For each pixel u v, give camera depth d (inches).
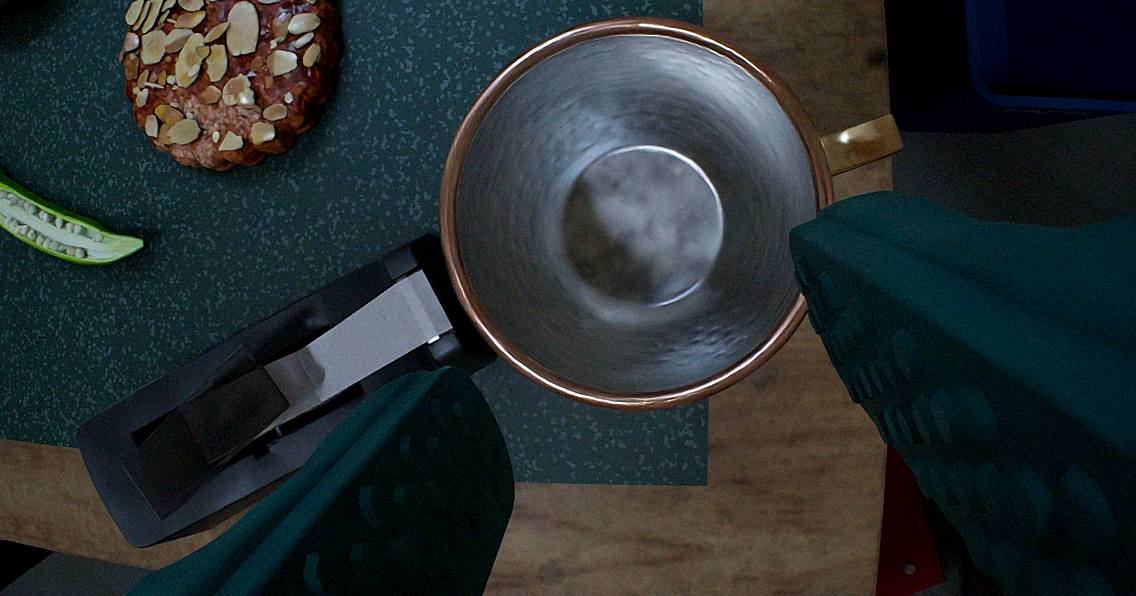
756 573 9.94
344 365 8.44
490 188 8.25
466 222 7.39
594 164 9.83
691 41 5.83
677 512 10.04
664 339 9.19
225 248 10.75
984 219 36.41
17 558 22.67
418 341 7.72
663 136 9.55
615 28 5.86
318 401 8.68
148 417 8.77
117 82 10.88
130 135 10.90
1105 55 26.80
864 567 9.71
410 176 10.25
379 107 10.25
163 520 8.64
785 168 7.81
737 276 9.24
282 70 9.71
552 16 9.82
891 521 37.58
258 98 9.90
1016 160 35.92
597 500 10.19
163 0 9.98
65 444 11.51
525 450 10.28
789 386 9.71
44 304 11.38
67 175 11.14
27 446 11.69
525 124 8.25
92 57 10.94
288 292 10.64
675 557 10.09
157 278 10.98
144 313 11.06
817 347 9.62
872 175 9.37
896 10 33.57
